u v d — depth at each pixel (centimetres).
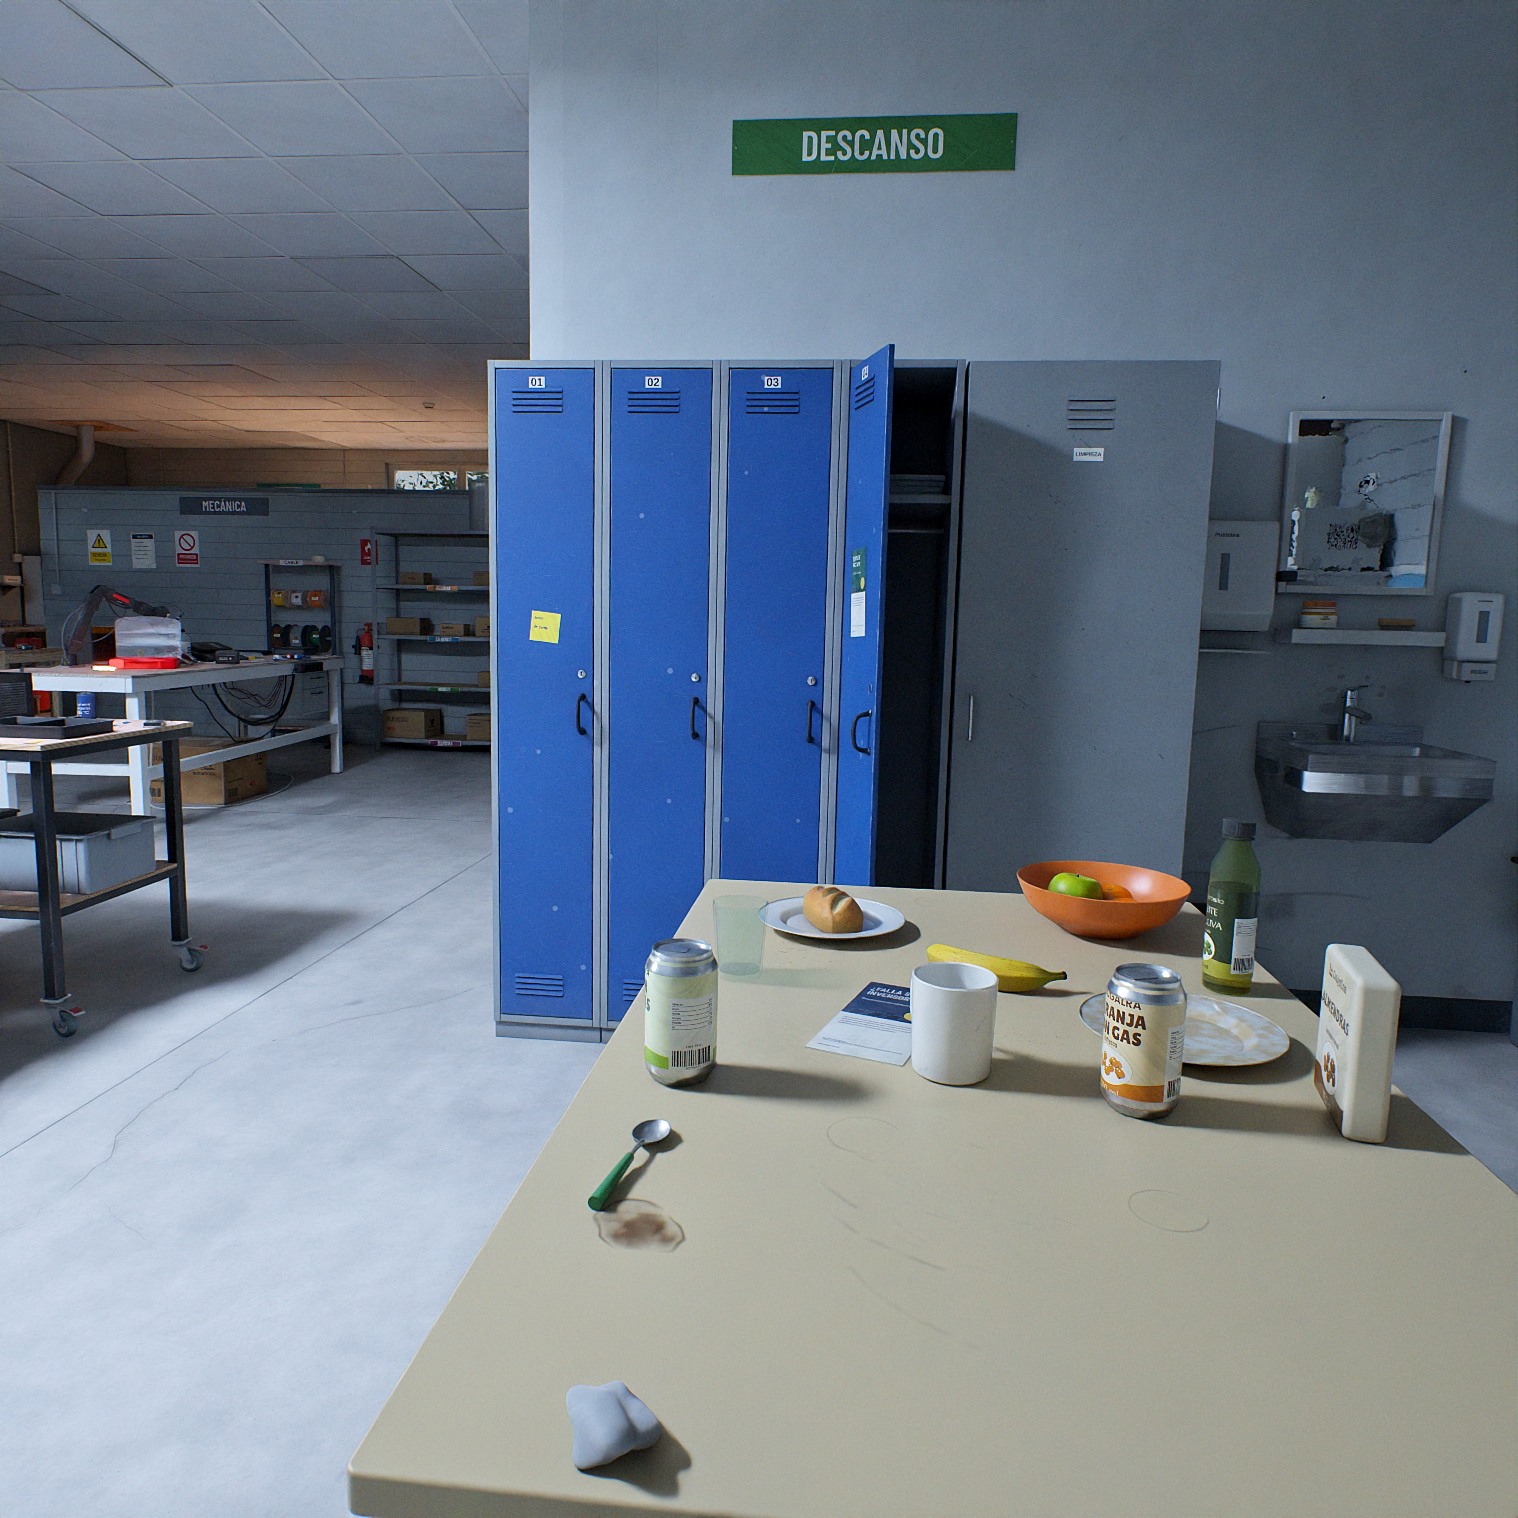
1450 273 287.5
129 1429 150.6
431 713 863.1
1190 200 292.1
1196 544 255.5
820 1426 55.5
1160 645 259.3
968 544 261.1
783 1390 58.0
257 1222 201.7
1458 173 284.3
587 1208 75.3
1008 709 265.1
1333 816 279.8
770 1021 110.8
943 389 281.0
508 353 761.5
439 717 877.8
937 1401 57.5
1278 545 287.7
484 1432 54.6
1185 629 258.2
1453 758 267.1
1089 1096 95.0
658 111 303.9
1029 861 269.3
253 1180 216.3
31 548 1135.3
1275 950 315.0
